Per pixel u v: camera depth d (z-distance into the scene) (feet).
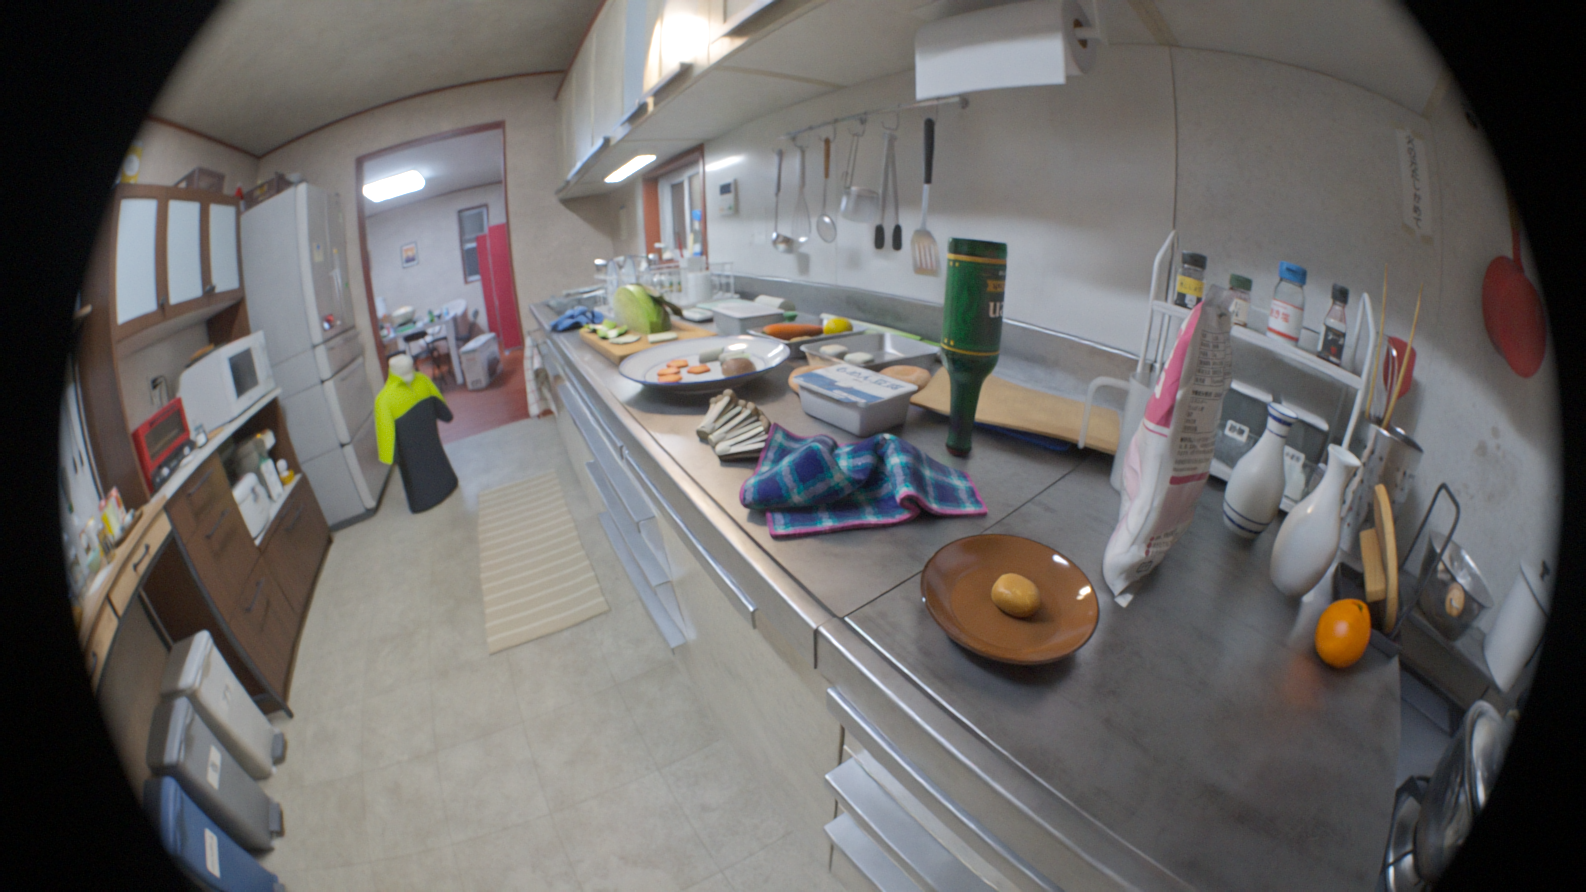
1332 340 0.925
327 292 4.567
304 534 4.153
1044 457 1.633
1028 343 2.448
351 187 4.904
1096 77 1.509
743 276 4.786
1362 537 0.753
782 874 2.373
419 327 11.272
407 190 10.812
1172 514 0.884
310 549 4.237
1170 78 1.207
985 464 1.589
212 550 1.824
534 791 2.709
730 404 1.875
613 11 3.406
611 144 4.205
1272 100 0.842
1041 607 0.945
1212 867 0.358
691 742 3.332
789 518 1.296
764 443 1.582
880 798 1.126
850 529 1.272
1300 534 0.800
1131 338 1.970
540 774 2.860
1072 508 1.329
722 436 1.693
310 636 3.410
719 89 2.785
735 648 1.880
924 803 0.769
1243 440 1.327
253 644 2.160
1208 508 1.281
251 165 2.598
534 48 5.160
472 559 5.223
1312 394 1.227
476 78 5.462
